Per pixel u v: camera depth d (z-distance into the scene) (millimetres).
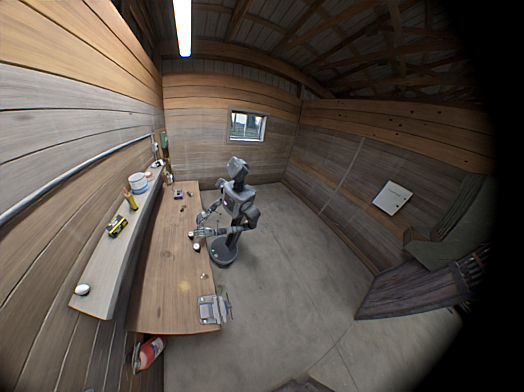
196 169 2534
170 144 2129
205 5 542
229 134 2184
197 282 527
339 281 562
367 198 719
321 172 1713
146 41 766
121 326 201
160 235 850
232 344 385
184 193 1421
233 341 410
